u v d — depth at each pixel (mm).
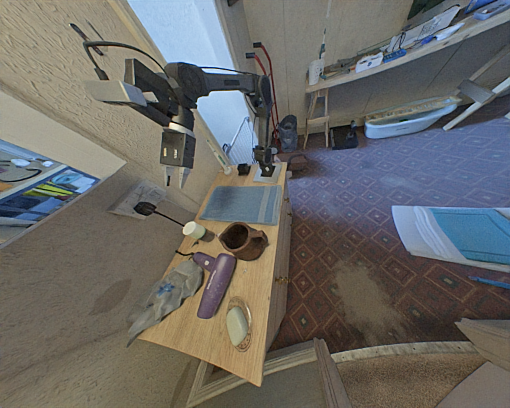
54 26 417
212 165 916
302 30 1442
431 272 1011
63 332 423
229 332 401
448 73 1610
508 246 1012
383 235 1183
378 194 1398
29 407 414
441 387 807
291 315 1028
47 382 423
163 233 615
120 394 555
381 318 934
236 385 810
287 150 2110
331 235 1273
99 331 477
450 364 832
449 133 1624
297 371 742
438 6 1332
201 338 448
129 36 540
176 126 332
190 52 1261
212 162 916
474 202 1203
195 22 1128
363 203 1379
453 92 1678
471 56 1530
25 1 396
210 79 362
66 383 448
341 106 1898
